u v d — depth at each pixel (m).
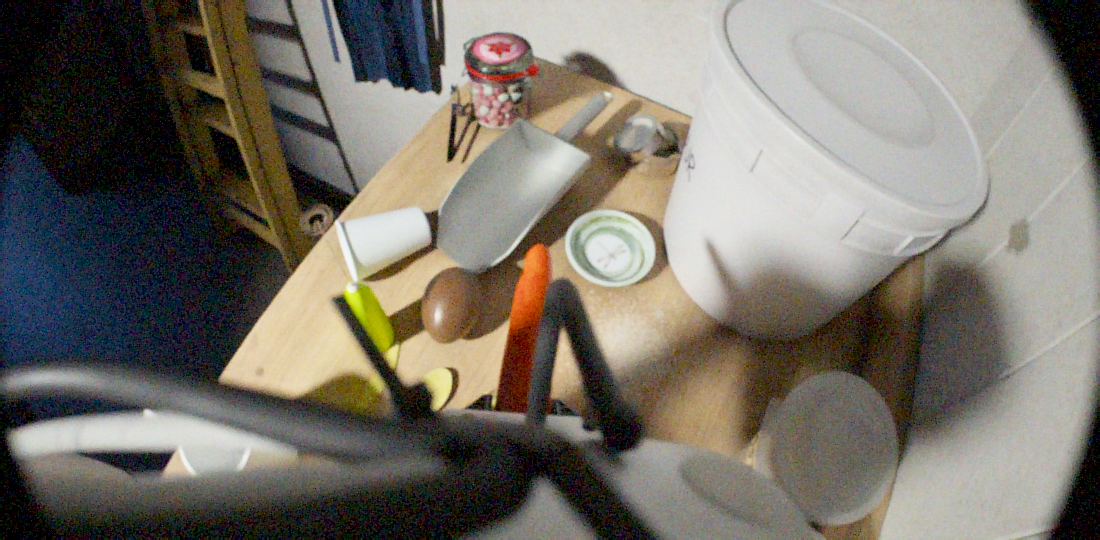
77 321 1.345
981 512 0.225
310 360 0.485
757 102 0.305
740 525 0.061
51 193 1.644
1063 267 0.224
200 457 0.360
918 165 0.300
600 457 0.071
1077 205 0.214
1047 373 0.213
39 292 1.378
